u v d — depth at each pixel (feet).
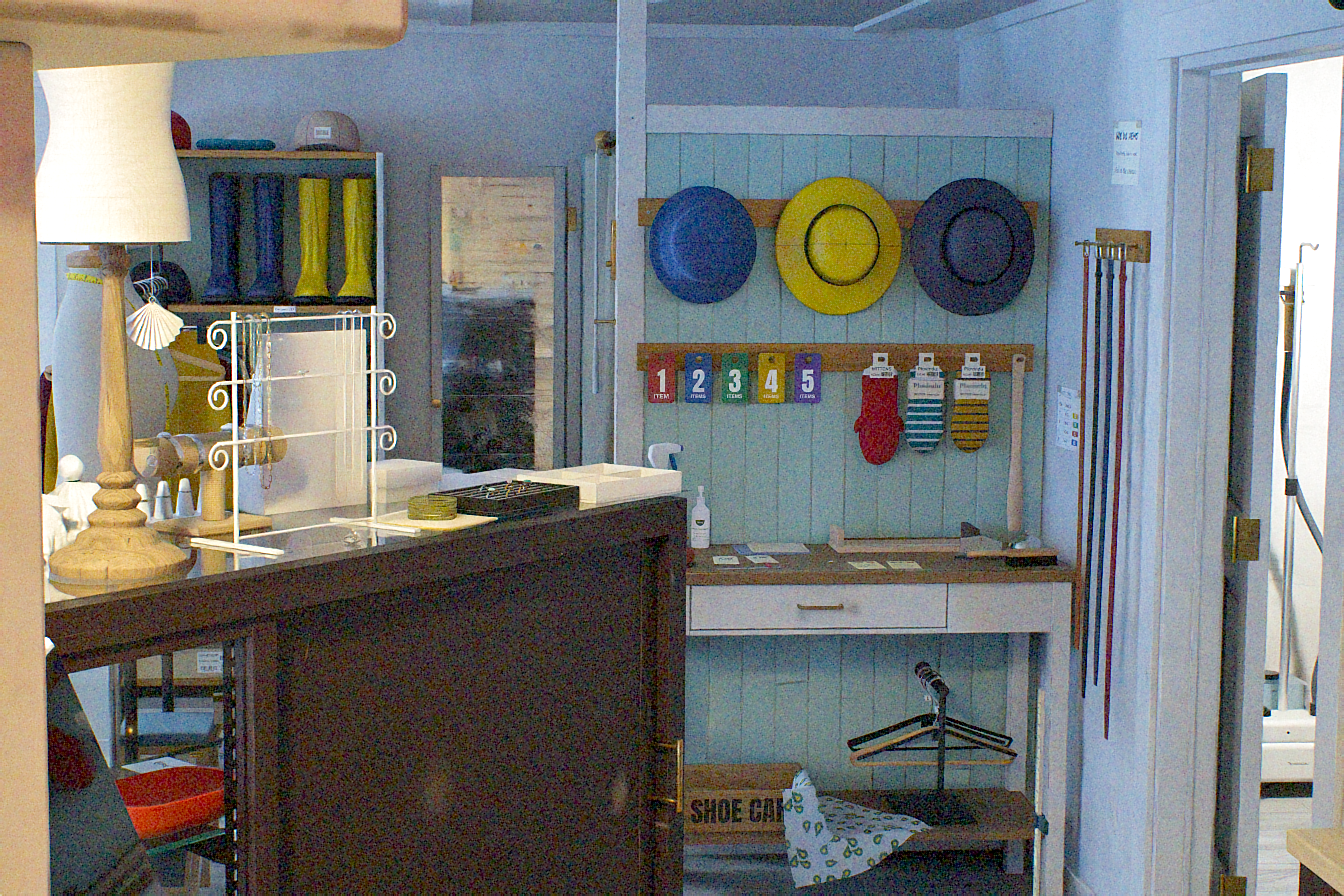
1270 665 23.021
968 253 18.088
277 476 10.184
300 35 0.740
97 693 21.892
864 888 18.599
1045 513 18.815
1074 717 17.938
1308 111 22.423
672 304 18.416
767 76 21.865
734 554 18.102
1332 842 9.634
